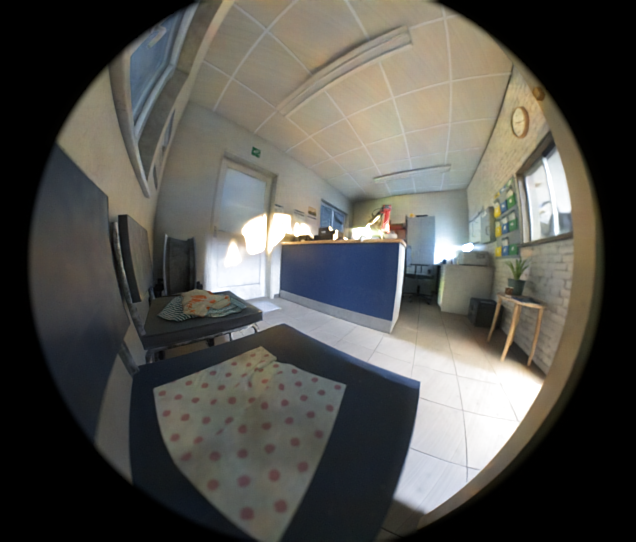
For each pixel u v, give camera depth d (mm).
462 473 173
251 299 2165
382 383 237
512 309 957
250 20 404
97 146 114
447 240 2892
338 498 66
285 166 2297
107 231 138
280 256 2393
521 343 710
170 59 342
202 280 1495
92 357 58
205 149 1329
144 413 104
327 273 1781
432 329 1334
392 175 2625
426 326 1416
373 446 122
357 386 233
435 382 650
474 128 1112
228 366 254
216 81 892
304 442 130
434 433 363
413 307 2092
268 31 516
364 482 80
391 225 3476
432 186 2811
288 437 136
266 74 920
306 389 224
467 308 1643
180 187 1214
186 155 1188
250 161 1805
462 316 1605
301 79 1001
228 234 1842
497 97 614
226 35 479
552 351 369
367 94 1120
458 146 1505
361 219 4301
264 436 132
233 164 1759
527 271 791
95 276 94
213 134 1353
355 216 4425
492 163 1261
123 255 239
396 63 724
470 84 647
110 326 107
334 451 120
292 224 2548
